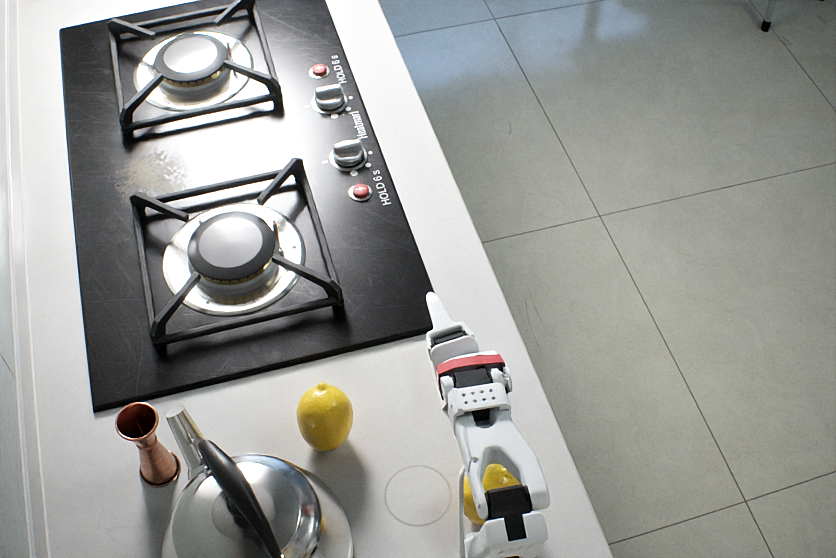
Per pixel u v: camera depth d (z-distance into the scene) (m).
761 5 2.979
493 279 1.266
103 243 1.285
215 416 1.142
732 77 2.771
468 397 0.883
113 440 1.120
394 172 1.376
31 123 1.433
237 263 1.228
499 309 1.238
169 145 1.394
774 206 2.478
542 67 2.781
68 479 1.089
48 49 1.535
